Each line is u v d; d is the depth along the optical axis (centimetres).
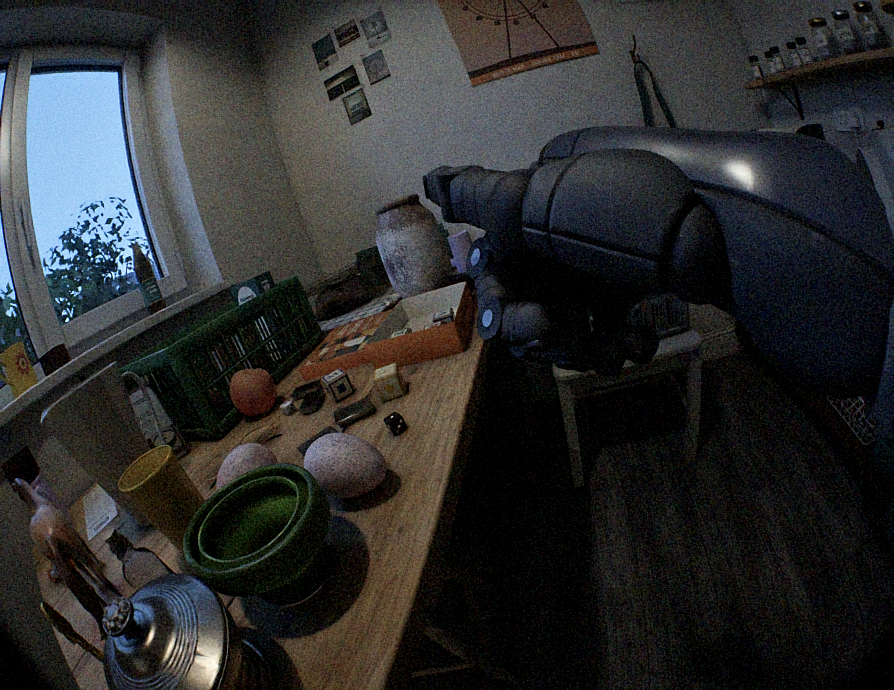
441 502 24.2
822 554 29.9
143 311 75.9
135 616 7.3
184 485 21.3
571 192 6.6
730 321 116.1
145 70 71.4
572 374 83.3
